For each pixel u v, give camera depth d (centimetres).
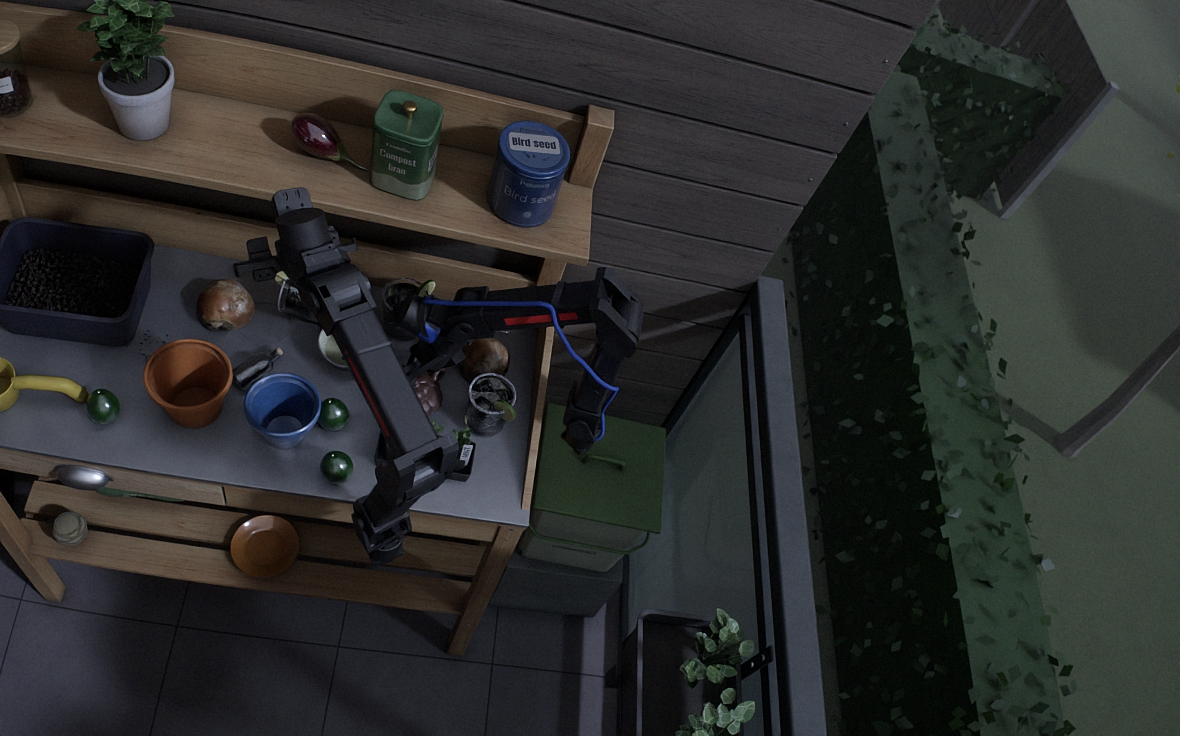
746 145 145.5
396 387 109.8
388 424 108.7
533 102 140.1
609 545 204.3
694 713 144.5
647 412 218.3
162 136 131.5
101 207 158.4
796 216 158.7
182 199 161.8
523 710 228.4
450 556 211.4
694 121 142.1
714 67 133.1
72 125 128.4
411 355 153.9
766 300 171.8
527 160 131.2
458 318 138.3
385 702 221.0
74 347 152.0
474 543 248.3
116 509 197.1
